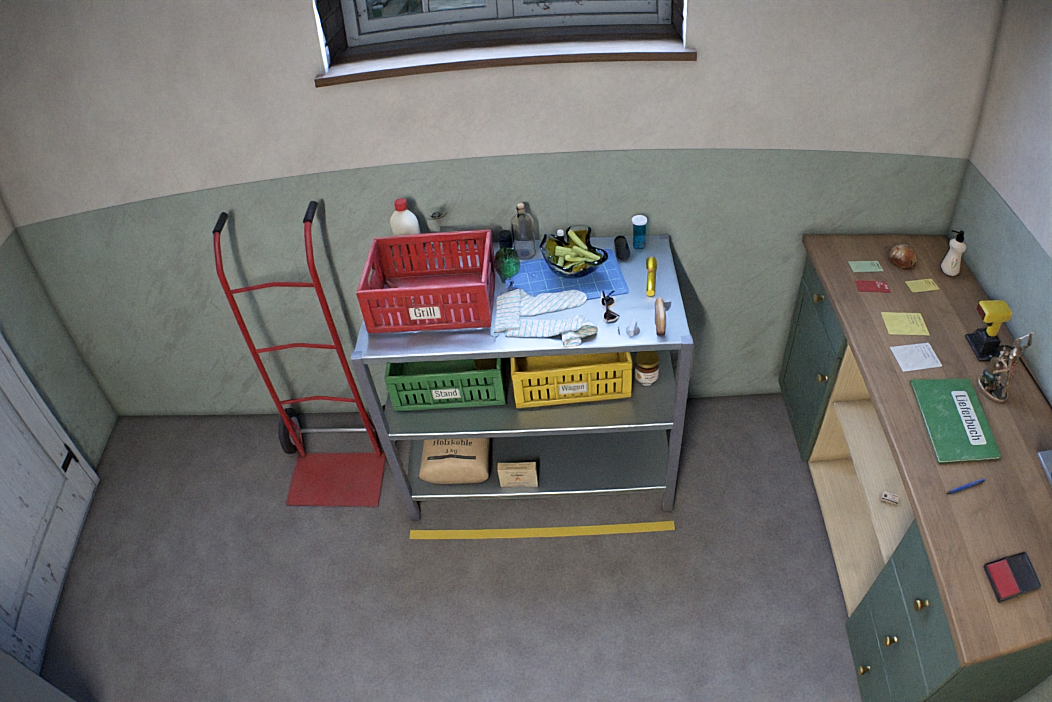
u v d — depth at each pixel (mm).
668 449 2400
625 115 2110
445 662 2177
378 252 2154
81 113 1880
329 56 1962
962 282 2230
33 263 2294
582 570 2442
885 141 2177
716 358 2870
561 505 2650
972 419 1765
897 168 2250
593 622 2290
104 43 1720
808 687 2061
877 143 2183
